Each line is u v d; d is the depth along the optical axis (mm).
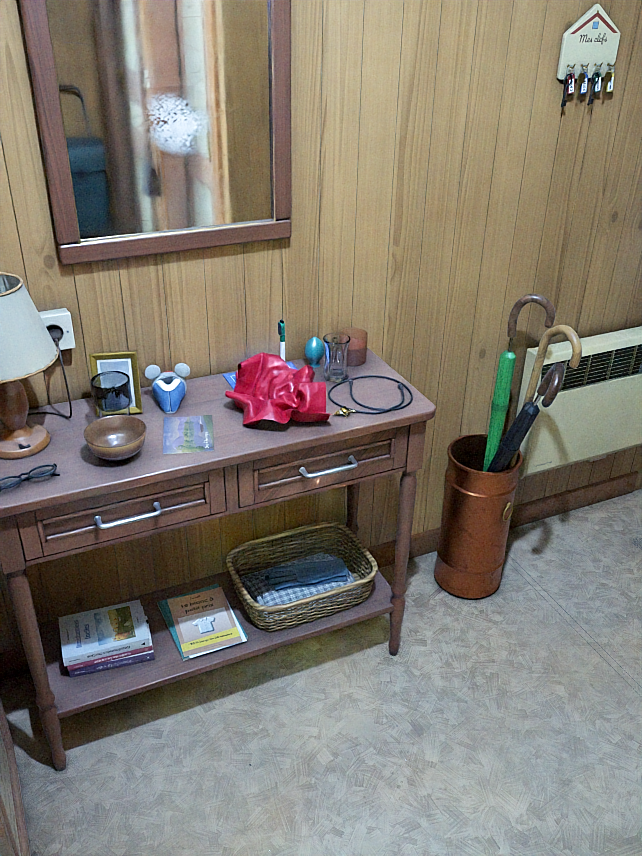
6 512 1494
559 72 1962
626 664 2235
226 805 1849
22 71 1493
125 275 1762
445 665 2222
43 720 1813
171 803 1851
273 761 1951
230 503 1735
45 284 1698
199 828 1800
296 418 1747
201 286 1850
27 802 1847
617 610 2419
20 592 1615
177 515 1688
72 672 1906
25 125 1538
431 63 1823
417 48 1792
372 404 1845
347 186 1882
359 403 1838
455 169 1982
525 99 1970
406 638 2306
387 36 1750
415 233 2023
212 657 1976
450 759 1964
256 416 1722
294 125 1759
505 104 1953
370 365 2017
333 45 1710
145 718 2053
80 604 2142
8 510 1494
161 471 1598
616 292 2423
